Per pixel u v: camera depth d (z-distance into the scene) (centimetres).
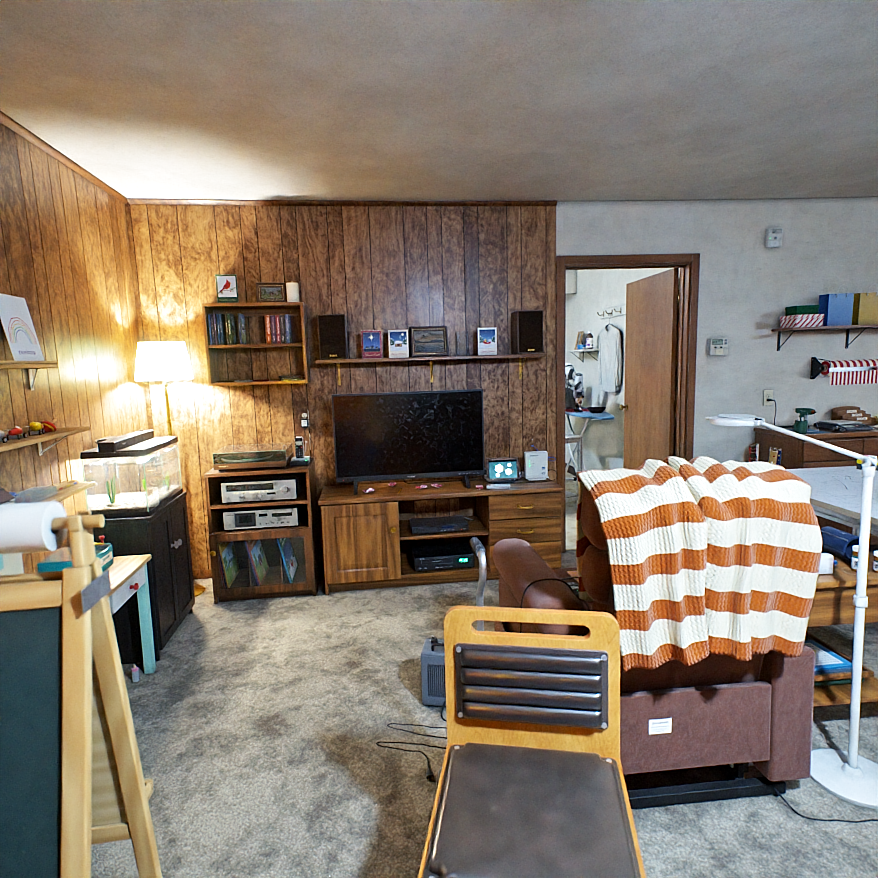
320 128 260.2
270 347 383.0
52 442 267.2
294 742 224.0
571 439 527.0
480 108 244.5
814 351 430.4
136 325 370.6
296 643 301.8
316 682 264.8
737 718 182.7
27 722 95.2
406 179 335.6
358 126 259.1
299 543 397.4
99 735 111.7
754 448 411.8
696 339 417.3
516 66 210.9
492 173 329.7
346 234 380.4
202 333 377.8
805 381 432.6
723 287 416.0
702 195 393.5
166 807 194.5
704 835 177.1
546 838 122.0
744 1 178.9
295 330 384.3
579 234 399.0
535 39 193.9
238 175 321.4
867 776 196.7
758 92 241.0
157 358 341.3
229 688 262.7
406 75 214.8
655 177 348.9
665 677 181.1
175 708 249.1
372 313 388.8
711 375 423.5
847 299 412.8
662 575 162.4
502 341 401.6
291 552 385.9
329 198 369.8
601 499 163.1
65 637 95.9
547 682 147.2
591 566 176.2
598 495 164.1
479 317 397.8
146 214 365.0
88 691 96.6
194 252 371.0
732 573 163.6
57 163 285.8
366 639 303.4
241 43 191.5
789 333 426.3
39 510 95.3
